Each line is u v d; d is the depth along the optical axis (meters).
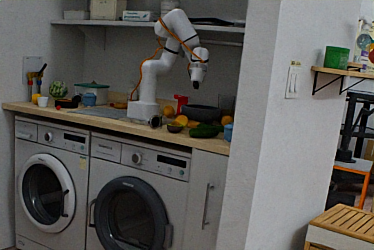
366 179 3.657
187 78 2.758
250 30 1.649
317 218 2.201
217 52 2.597
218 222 2.115
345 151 3.829
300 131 1.994
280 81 1.716
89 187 2.616
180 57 2.749
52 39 2.958
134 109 2.408
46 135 2.688
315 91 1.974
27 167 2.828
